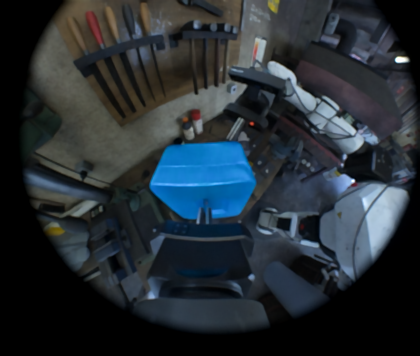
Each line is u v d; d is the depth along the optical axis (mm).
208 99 715
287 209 1021
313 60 579
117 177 472
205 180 114
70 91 143
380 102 261
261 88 186
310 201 1040
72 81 136
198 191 116
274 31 664
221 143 178
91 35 112
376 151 117
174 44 318
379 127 300
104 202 208
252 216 892
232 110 234
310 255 541
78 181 133
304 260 484
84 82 170
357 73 369
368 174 123
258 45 666
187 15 262
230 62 599
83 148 249
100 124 283
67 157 192
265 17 495
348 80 416
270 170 576
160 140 616
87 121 232
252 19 457
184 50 368
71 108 164
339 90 499
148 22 178
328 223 174
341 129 211
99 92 220
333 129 235
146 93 374
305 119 317
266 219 531
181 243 60
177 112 592
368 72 310
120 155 432
